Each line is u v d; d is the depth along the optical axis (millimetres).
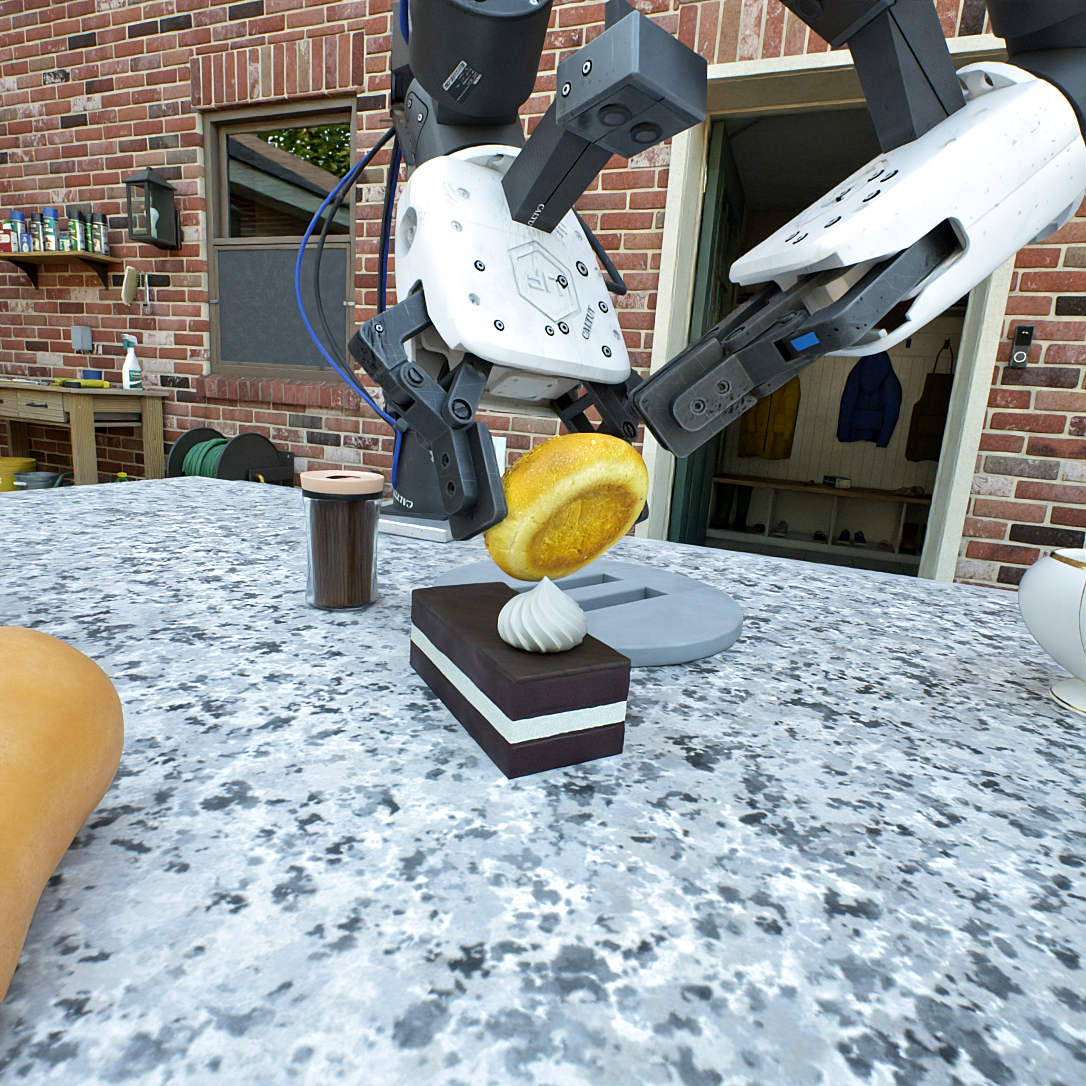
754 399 283
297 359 3239
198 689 312
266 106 3070
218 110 3174
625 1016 160
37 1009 152
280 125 3115
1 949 142
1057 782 282
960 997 172
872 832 239
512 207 301
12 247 3580
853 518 5250
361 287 3001
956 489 2235
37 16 3469
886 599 556
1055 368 2109
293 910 185
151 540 583
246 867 201
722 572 610
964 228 234
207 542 590
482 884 200
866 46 262
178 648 357
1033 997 174
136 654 346
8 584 441
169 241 3268
